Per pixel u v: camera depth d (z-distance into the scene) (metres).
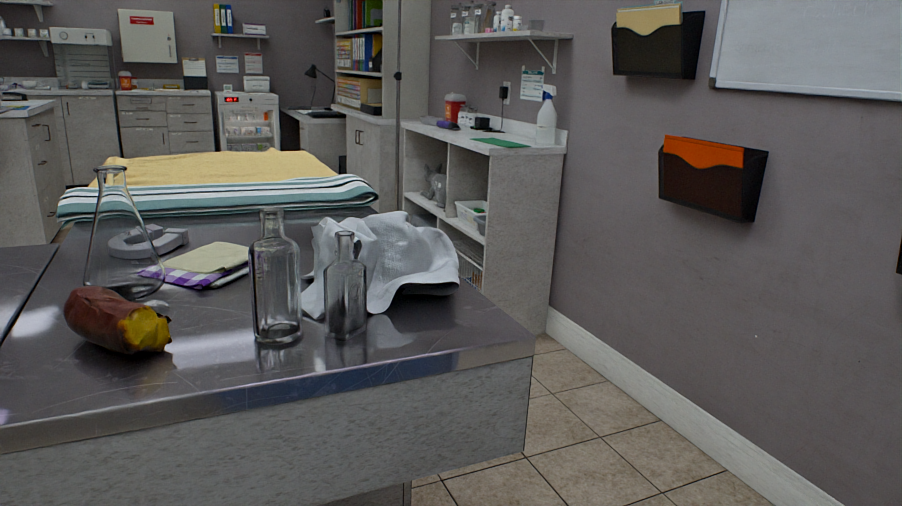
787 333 1.692
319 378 0.632
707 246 1.934
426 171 3.377
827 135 1.531
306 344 0.694
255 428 0.621
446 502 1.729
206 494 0.620
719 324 1.917
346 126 4.702
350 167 4.701
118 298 0.660
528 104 2.857
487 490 1.786
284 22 5.996
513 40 2.918
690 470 1.912
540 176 2.587
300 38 6.107
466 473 1.860
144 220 1.175
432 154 3.503
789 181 1.643
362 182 1.390
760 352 1.781
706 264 1.945
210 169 1.669
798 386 1.673
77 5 5.227
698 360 2.013
